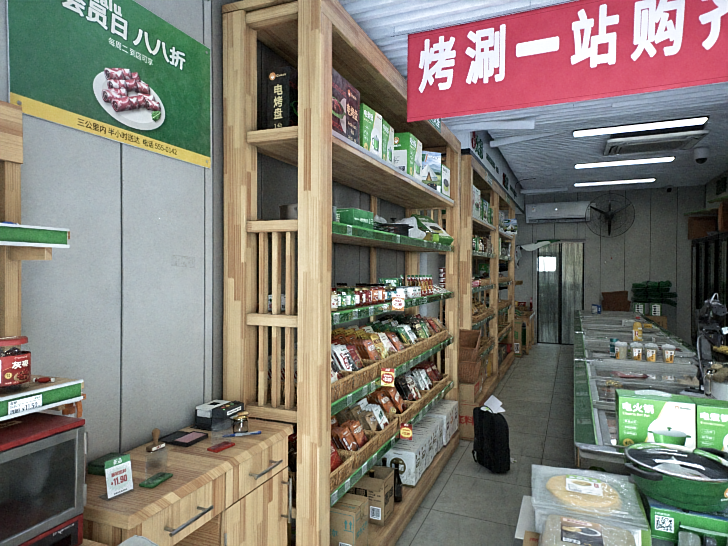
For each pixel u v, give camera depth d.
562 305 14.155
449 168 4.396
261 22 2.141
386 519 2.779
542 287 14.425
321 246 2.009
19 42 1.408
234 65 2.160
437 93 2.729
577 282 13.590
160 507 1.377
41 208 1.465
